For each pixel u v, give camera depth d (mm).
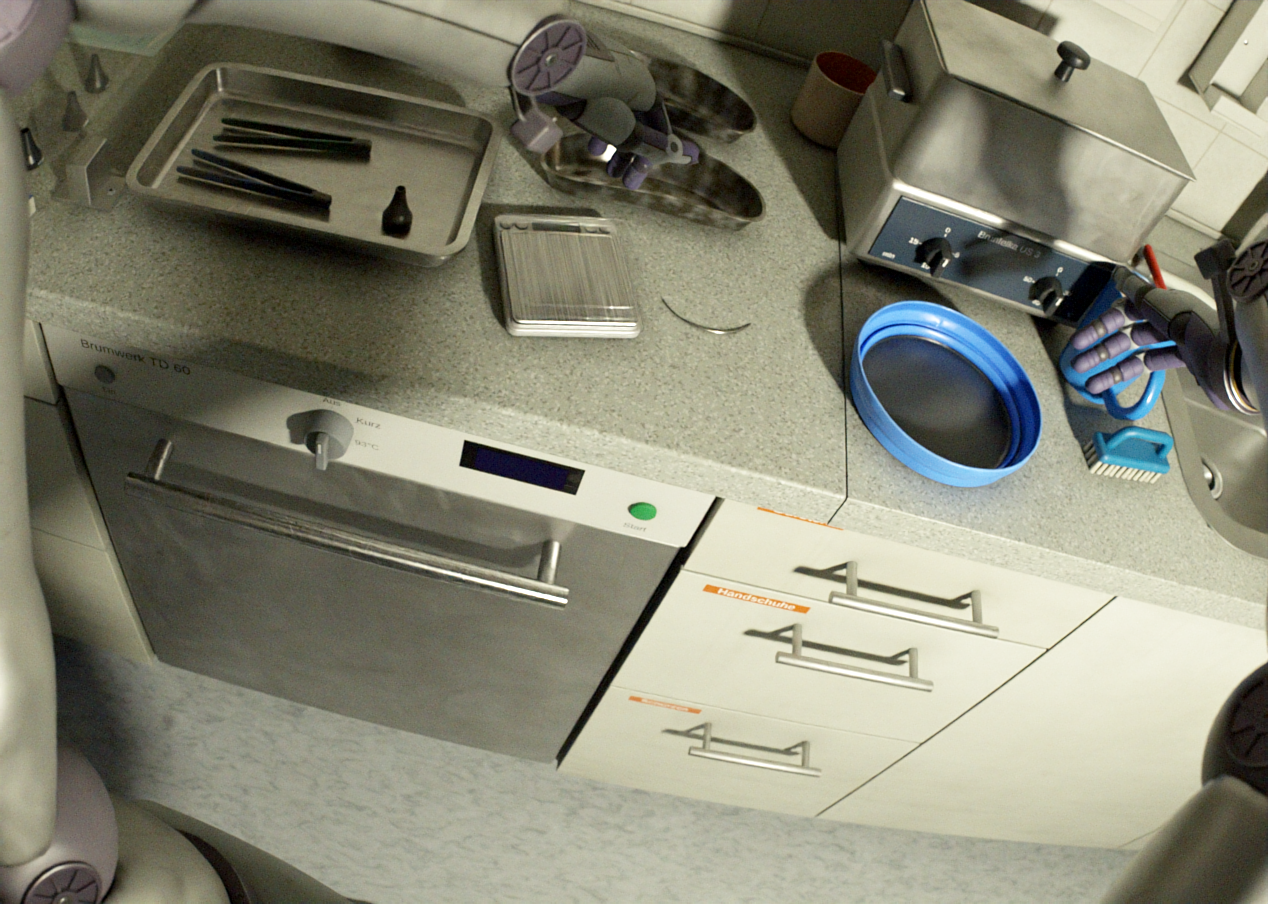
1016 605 895
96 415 827
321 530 837
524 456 796
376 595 1026
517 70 445
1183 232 1184
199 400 785
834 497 755
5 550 309
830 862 1507
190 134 789
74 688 1322
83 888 372
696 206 851
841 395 815
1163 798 1311
